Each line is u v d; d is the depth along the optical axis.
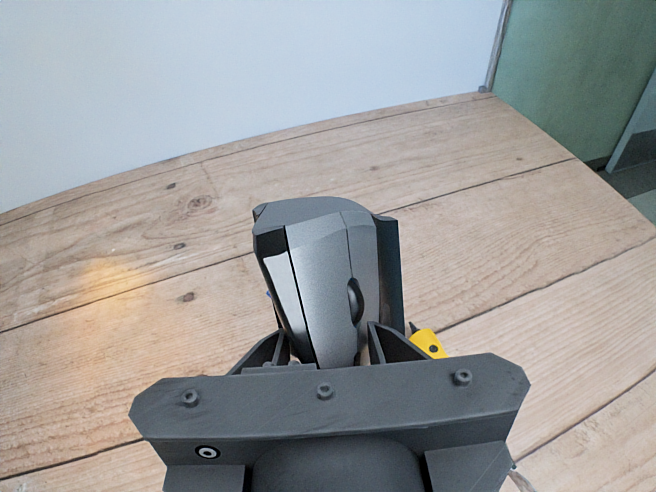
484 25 0.919
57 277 0.655
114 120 0.761
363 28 0.824
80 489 0.424
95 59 0.657
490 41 0.962
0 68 0.581
